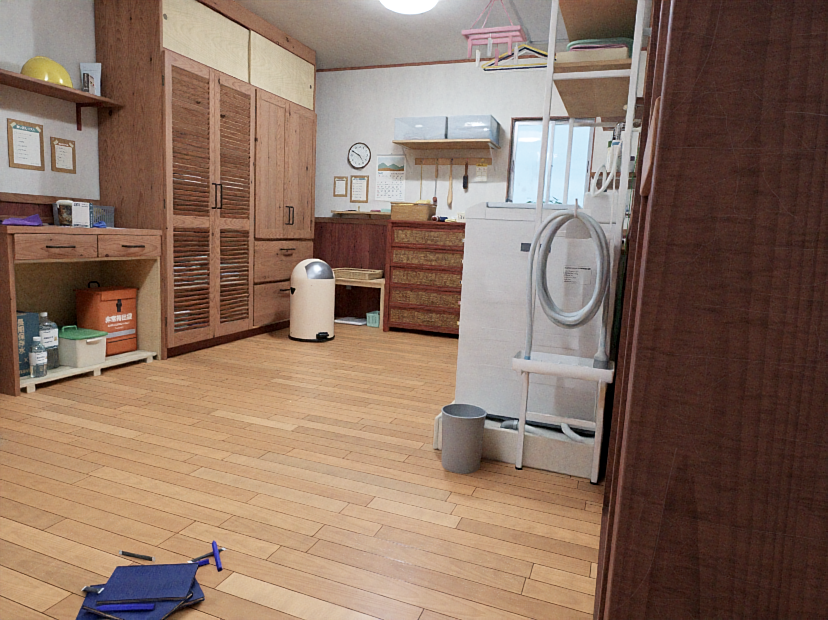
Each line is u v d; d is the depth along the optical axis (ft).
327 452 7.143
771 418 1.218
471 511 5.798
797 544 1.227
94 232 9.652
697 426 1.274
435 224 15.037
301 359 12.090
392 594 4.411
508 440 7.025
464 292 7.700
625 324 5.746
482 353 7.703
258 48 13.331
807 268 1.163
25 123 10.070
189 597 4.143
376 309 17.639
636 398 1.316
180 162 11.282
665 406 1.295
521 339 7.477
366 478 6.451
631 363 2.231
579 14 6.951
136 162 11.113
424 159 16.482
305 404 9.035
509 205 7.384
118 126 11.180
